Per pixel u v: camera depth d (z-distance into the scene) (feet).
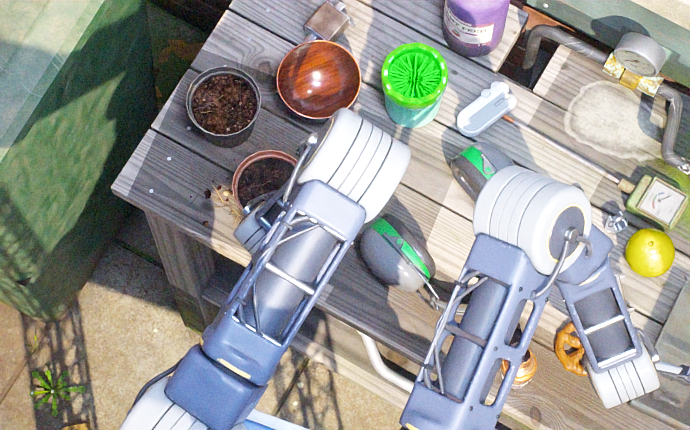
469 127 8.524
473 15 8.255
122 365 11.105
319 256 6.467
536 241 6.233
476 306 6.367
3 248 9.280
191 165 8.553
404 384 9.964
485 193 6.380
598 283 6.673
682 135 8.600
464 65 8.711
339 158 6.369
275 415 11.022
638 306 8.342
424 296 8.356
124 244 11.346
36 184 9.117
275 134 8.602
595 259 6.585
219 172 8.543
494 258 6.330
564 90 8.671
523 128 8.552
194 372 6.406
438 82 8.399
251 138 8.595
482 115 8.543
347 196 6.427
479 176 8.221
